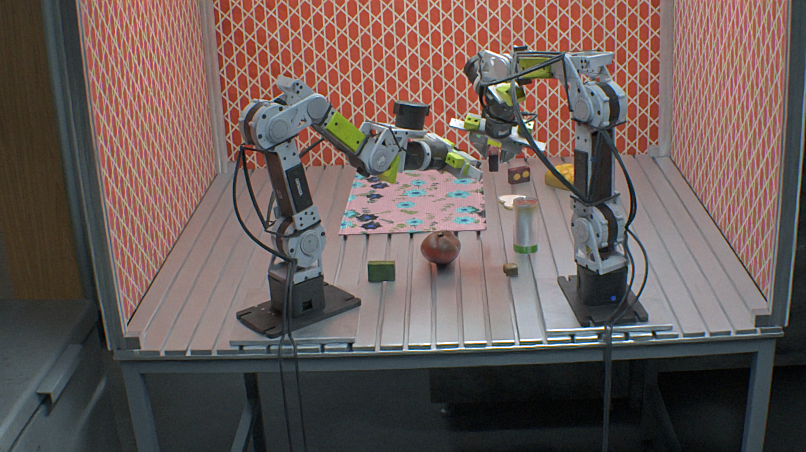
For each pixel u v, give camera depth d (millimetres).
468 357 1889
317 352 1879
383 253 2273
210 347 1887
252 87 2802
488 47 2756
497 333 1894
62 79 3623
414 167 2052
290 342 1886
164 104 2328
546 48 2754
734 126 2153
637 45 2746
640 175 2686
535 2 2711
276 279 1948
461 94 2803
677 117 2710
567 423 3288
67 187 3676
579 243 1930
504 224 2402
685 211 2461
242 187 2741
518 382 3208
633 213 1854
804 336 3256
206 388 3596
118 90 1984
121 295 1874
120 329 1870
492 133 2145
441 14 2726
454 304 2017
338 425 3343
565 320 1903
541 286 2048
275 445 3241
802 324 3241
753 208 2037
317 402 3485
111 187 1929
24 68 3509
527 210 2185
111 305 1860
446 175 2742
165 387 3609
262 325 1916
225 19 2736
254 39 2755
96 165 1759
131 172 2062
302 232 1910
